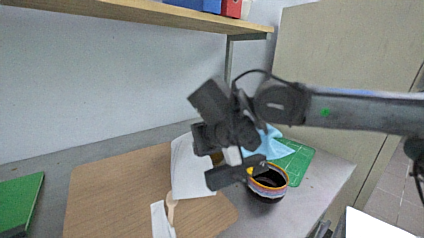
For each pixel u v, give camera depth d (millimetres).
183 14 461
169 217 372
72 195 424
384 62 733
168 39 750
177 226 358
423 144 236
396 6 677
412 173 268
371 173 843
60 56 550
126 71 685
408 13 656
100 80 640
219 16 534
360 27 772
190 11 471
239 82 1134
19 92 519
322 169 565
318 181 509
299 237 350
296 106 226
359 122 208
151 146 654
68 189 447
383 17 710
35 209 388
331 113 211
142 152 613
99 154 599
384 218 1330
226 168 280
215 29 700
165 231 343
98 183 464
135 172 511
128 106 734
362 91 218
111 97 681
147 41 699
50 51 532
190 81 891
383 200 1498
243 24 607
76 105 618
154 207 398
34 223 358
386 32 712
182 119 936
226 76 971
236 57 1044
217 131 285
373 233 449
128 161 561
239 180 259
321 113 212
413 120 193
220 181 272
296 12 974
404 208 1425
